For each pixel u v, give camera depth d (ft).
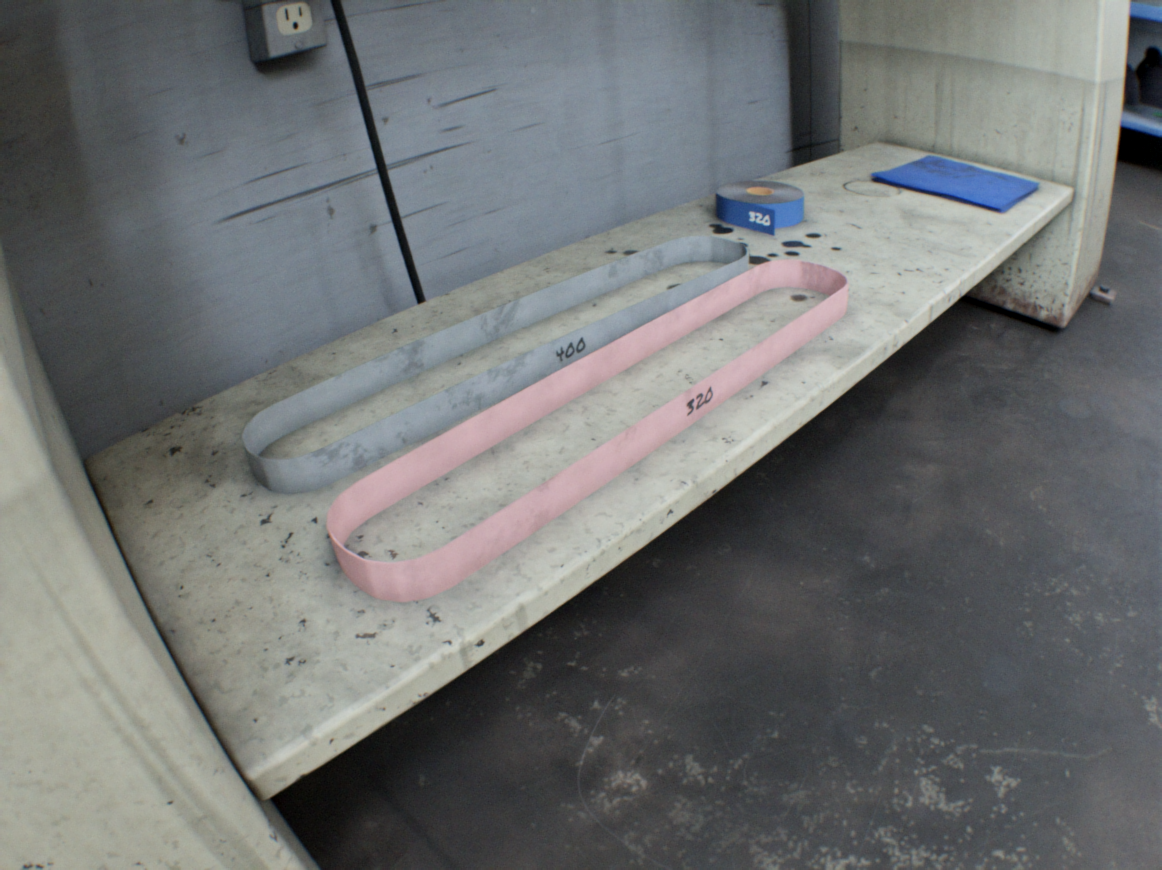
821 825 1.373
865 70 3.189
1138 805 1.217
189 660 0.957
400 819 1.475
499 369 1.460
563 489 1.166
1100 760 1.342
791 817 1.401
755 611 1.917
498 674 1.818
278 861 0.786
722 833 1.393
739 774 1.511
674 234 2.239
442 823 1.465
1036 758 1.394
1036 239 2.924
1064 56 2.430
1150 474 2.155
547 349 1.522
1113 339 2.993
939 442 2.454
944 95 2.951
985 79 2.761
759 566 2.056
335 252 2.424
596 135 3.008
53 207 1.717
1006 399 2.642
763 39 3.498
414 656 0.956
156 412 2.168
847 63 3.241
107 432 2.067
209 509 1.260
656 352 1.603
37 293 1.769
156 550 1.170
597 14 2.761
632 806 1.473
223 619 1.026
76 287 1.851
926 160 2.882
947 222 2.253
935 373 2.846
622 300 1.846
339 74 2.176
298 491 1.280
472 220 2.758
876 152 3.118
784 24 3.569
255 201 2.159
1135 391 2.604
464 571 1.070
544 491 1.135
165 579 1.106
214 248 2.122
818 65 3.902
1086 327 3.109
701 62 3.260
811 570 2.019
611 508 1.183
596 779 1.540
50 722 0.531
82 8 1.544
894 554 2.029
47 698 0.524
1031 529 2.029
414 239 2.619
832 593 1.936
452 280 2.799
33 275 1.743
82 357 1.934
